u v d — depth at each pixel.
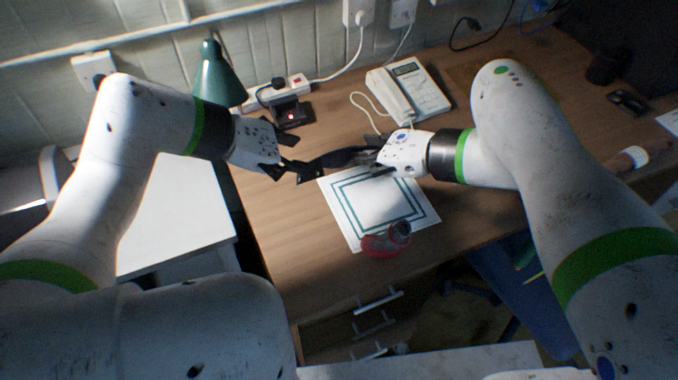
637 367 0.346
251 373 0.346
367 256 1.039
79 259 0.451
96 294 0.355
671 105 1.351
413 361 0.960
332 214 1.105
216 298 0.351
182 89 1.257
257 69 1.310
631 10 1.306
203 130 0.723
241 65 1.277
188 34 1.143
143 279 1.551
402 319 1.411
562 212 0.458
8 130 1.139
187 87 1.259
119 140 0.660
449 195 1.144
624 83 1.407
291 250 1.045
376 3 1.307
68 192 0.603
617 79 1.419
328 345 1.303
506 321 1.731
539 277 1.323
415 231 1.080
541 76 1.422
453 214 1.110
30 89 1.085
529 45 1.515
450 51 1.490
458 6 1.443
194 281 0.376
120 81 0.649
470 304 1.770
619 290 0.379
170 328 0.336
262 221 1.091
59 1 0.969
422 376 0.942
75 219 0.524
